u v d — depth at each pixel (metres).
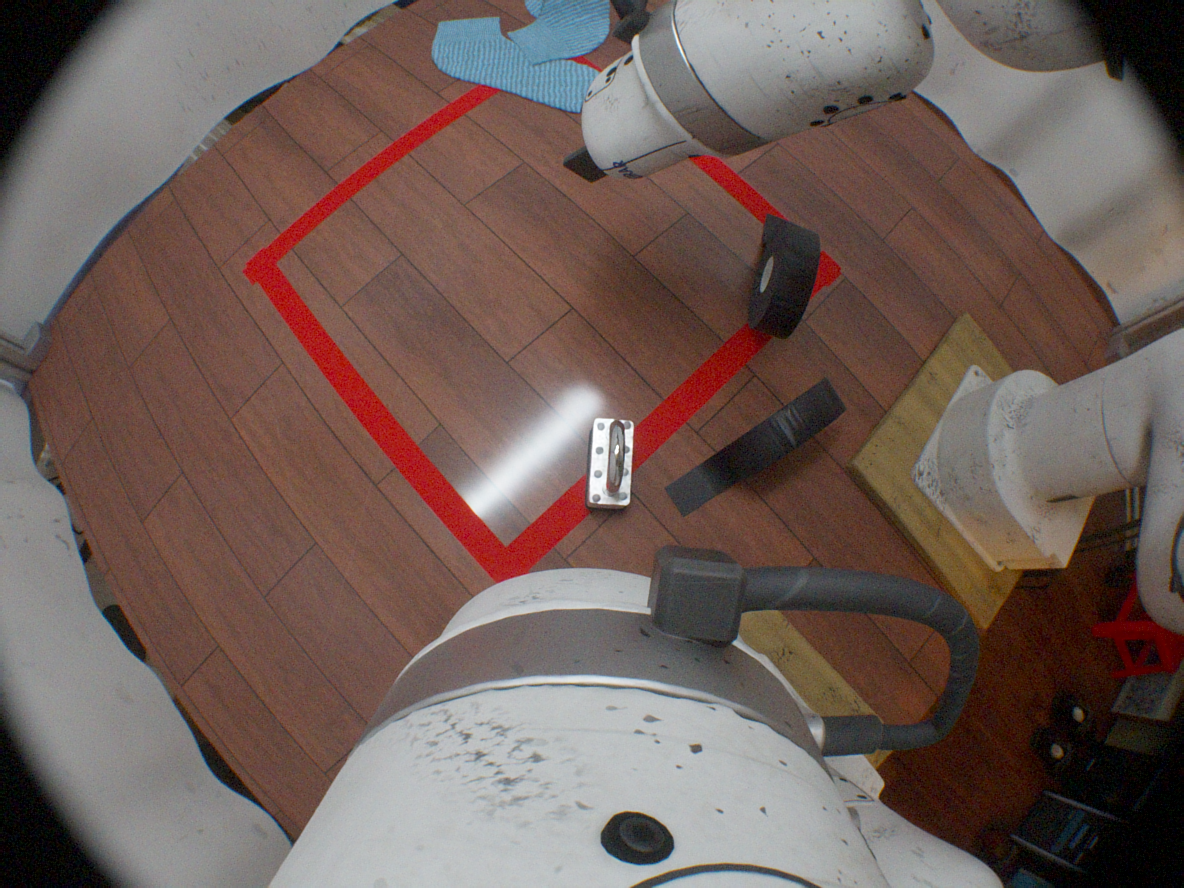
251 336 0.423
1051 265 0.483
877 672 0.401
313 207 0.446
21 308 0.372
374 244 0.442
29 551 0.305
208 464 0.403
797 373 0.439
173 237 0.437
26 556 0.298
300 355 0.422
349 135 0.462
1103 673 1.136
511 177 0.458
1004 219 0.488
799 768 0.056
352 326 0.428
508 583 0.130
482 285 0.439
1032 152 0.449
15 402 0.378
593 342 0.435
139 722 0.307
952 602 0.083
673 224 0.457
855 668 0.401
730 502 0.419
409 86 0.475
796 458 0.427
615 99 0.225
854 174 0.480
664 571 0.078
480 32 0.487
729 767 0.050
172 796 0.289
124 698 0.308
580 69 0.480
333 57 0.482
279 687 0.376
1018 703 1.117
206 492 0.399
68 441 0.396
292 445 0.410
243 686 0.373
